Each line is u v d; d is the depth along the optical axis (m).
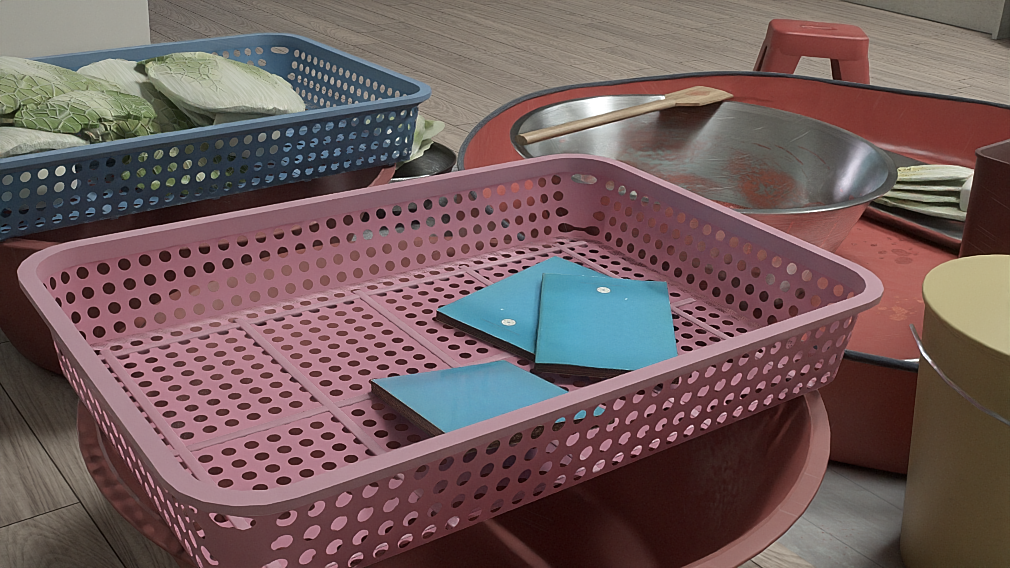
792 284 0.897
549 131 1.479
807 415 0.809
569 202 1.077
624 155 1.717
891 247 1.667
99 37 2.490
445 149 1.725
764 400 0.820
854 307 0.784
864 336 1.384
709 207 0.959
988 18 3.340
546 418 0.632
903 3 3.557
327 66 2.510
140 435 0.587
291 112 1.174
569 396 0.649
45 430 1.097
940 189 1.755
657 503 0.974
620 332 0.873
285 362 0.832
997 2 3.306
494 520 0.996
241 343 0.857
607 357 0.835
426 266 1.072
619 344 0.855
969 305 0.858
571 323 0.882
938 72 2.812
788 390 0.807
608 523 1.000
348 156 1.222
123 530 0.961
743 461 0.879
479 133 1.705
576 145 1.670
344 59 1.393
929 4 3.485
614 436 0.701
